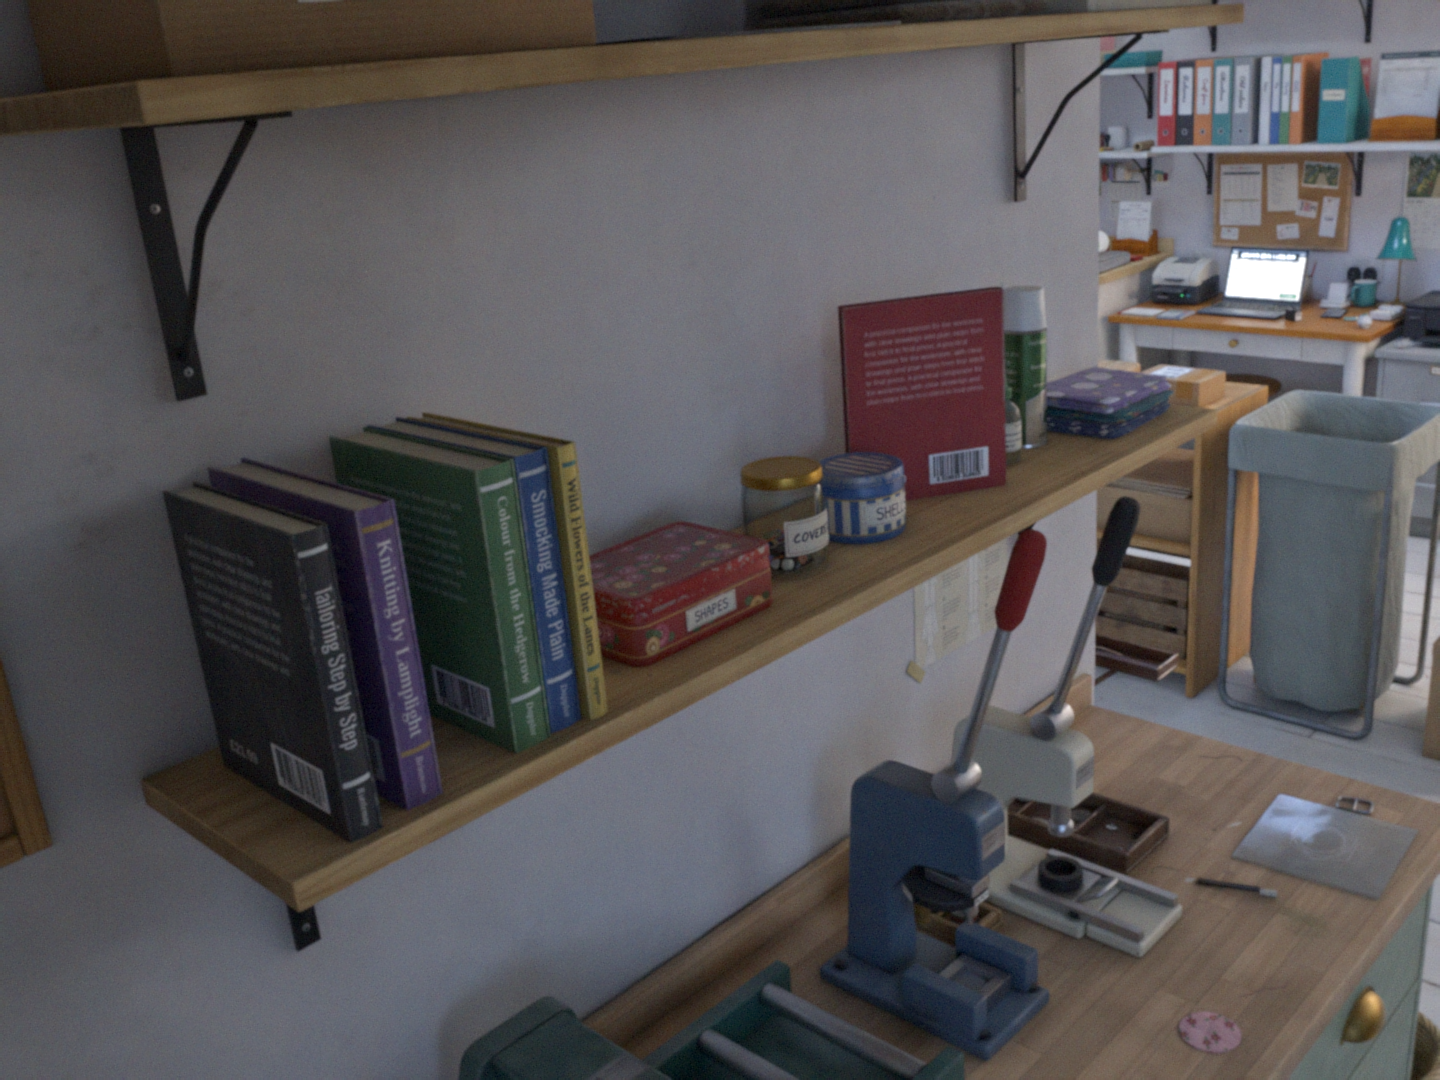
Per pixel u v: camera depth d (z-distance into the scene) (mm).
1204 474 3693
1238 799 1784
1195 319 5224
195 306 940
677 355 1347
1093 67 1808
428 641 1039
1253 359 5700
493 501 942
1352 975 1448
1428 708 3439
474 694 1015
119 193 935
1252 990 1431
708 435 1399
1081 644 1482
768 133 1385
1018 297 1569
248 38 747
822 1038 1374
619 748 1385
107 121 725
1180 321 5219
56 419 931
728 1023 1361
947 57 1577
